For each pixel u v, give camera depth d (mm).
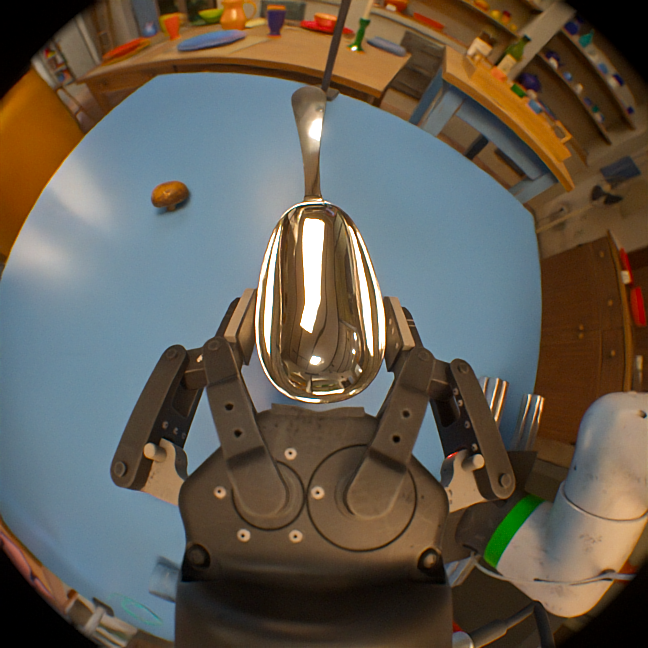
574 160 912
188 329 235
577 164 918
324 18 374
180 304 236
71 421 168
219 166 269
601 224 871
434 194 345
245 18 314
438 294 311
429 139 380
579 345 790
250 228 267
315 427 61
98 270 211
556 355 945
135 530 162
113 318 211
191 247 247
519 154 404
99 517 145
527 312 363
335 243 126
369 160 325
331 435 60
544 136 309
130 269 224
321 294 133
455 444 69
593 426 111
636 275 558
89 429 177
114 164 228
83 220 207
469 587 519
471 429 62
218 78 299
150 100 256
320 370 120
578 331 816
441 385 82
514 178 1569
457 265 329
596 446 96
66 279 192
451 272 323
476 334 318
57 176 187
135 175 237
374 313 116
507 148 412
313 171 116
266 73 416
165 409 60
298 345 126
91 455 169
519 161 425
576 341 819
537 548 97
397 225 313
